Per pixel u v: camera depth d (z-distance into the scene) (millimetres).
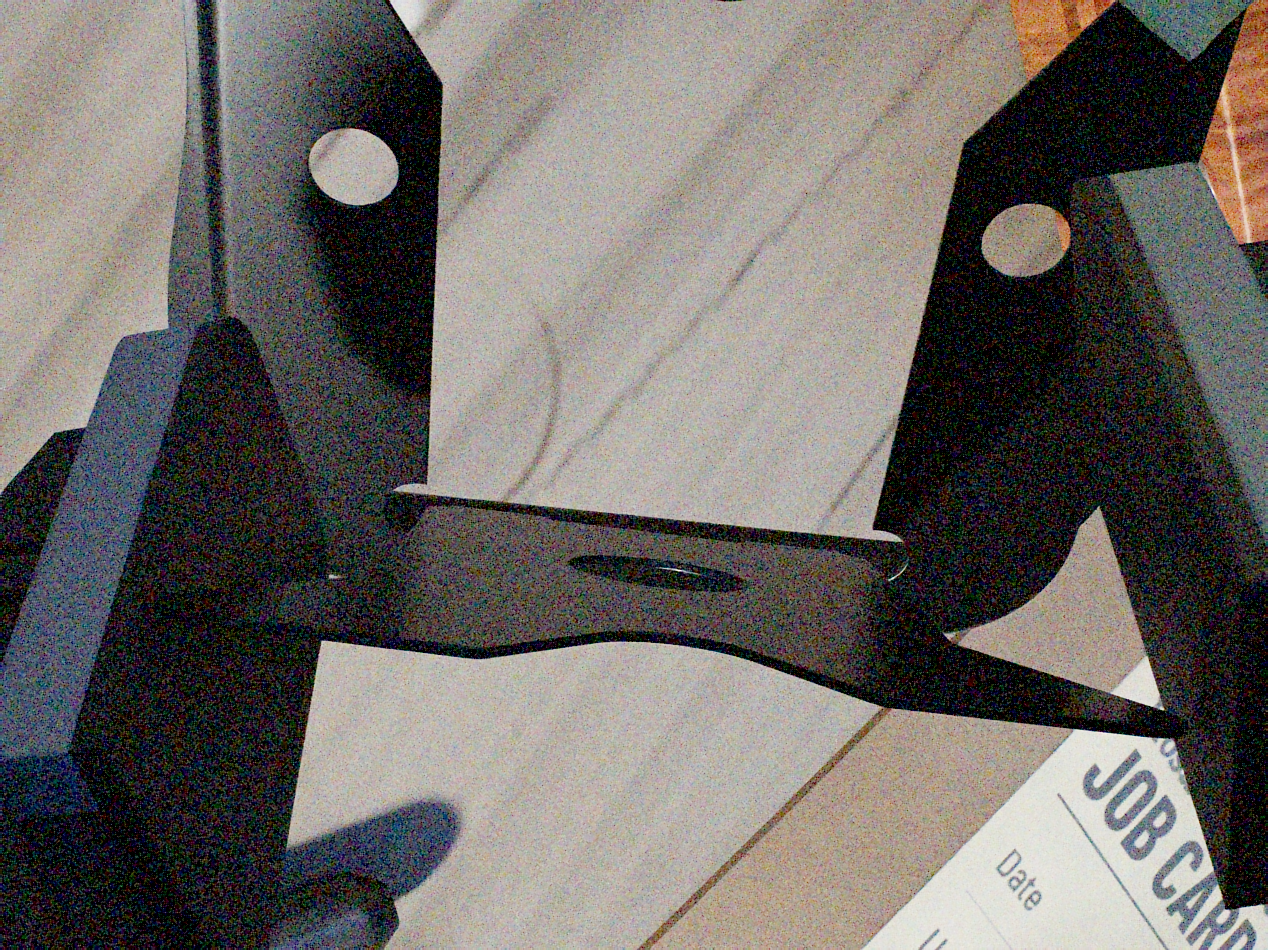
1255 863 86
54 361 299
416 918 346
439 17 314
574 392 338
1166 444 87
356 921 322
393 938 345
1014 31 362
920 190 360
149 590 89
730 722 366
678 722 361
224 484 102
